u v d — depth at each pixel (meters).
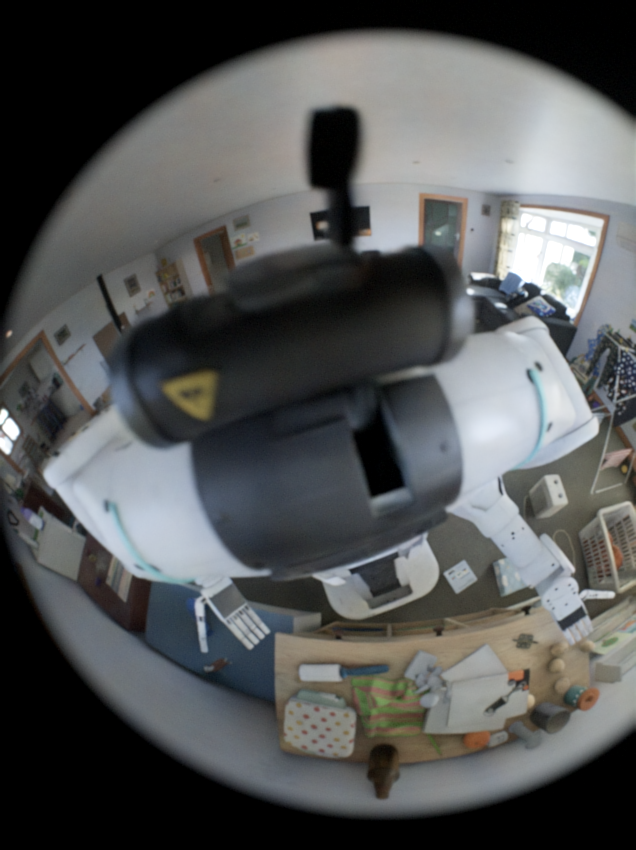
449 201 3.292
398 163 1.790
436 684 0.239
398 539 0.121
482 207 3.289
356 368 0.063
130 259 2.243
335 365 0.059
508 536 0.381
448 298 0.057
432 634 0.524
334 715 0.250
